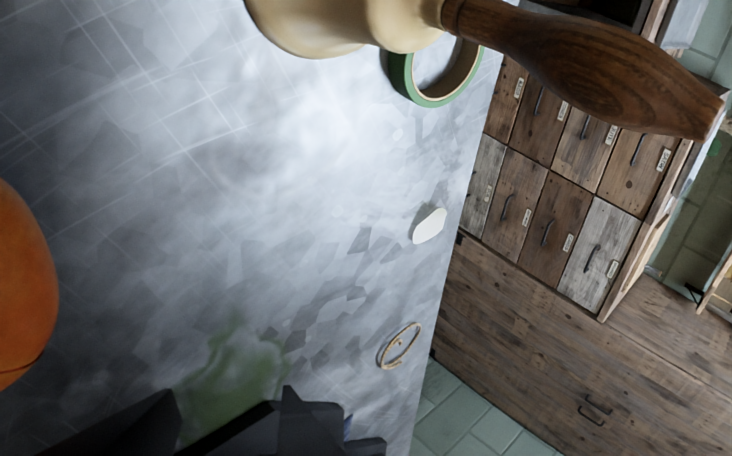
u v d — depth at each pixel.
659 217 1.612
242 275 0.193
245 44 0.148
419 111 0.259
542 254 1.780
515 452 1.992
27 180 0.094
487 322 2.030
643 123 0.117
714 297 2.017
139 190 0.132
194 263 0.166
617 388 1.777
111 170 0.120
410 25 0.144
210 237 0.169
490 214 1.855
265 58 0.159
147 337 0.154
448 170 0.315
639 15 1.347
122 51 0.109
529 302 1.876
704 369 1.663
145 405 0.064
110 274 0.131
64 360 0.119
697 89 0.112
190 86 0.136
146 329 0.152
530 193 1.734
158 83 0.125
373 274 0.292
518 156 1.719
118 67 0.110
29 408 0.108
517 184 1.753
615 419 1.826
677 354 1.699
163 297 0.156
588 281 1.710
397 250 0.305
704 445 1.649
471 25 0.133
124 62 0.111
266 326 0.221
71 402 0.125
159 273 0.151
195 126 0.144
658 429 1.734
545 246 1.763
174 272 0.158
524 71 1.616
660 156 1.459
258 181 0.181
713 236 1.953
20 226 0.076
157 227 0.144
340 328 0.284
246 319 0.205
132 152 0.125
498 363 2.072
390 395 0.399
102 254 0.126
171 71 0.127
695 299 1.961
